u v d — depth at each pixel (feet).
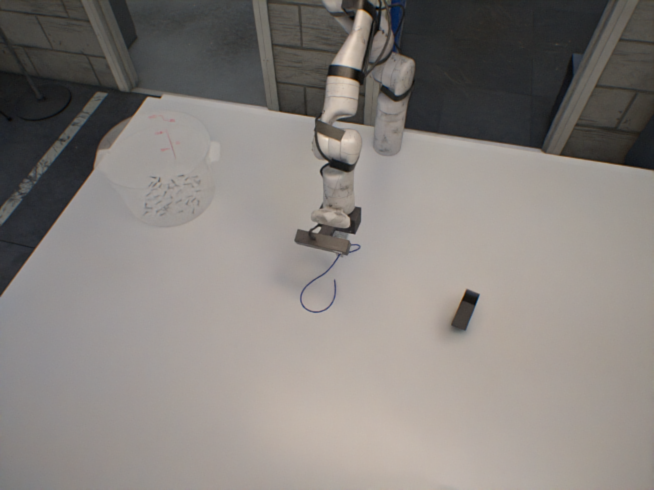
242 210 4.836
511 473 3.371
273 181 5.051
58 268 4.504
